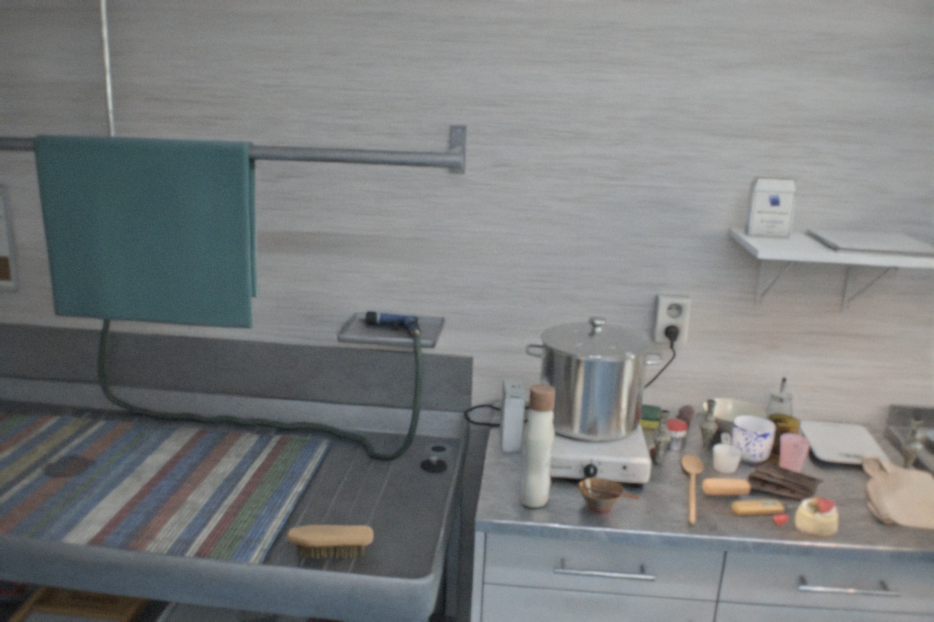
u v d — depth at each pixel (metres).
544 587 1.601
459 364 2.091
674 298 1.957
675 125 1.880
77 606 2.189
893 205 1.877
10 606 2.193
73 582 1.502
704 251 1.956
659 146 1.897
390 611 1.414
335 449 2.042
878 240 1.757
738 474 1.737
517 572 1.597
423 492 1.844
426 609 1.414
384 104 1.937
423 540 1.649
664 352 2.039
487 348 2.085
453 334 2.084
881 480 1.659
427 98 1.923
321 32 1.905
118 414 2.194
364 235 2.034
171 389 2.217
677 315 1.976
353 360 2.119
